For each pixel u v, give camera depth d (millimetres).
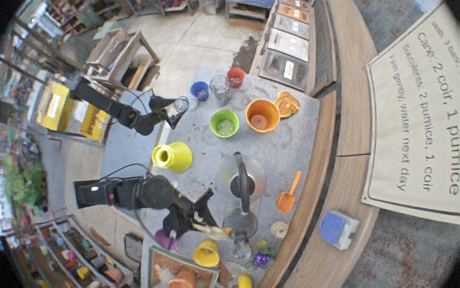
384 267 133
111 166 631
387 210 234
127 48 1053
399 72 181
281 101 651
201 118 686
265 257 485
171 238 194
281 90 706
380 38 303
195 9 1861
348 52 470
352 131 416
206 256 556
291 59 848
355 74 423
